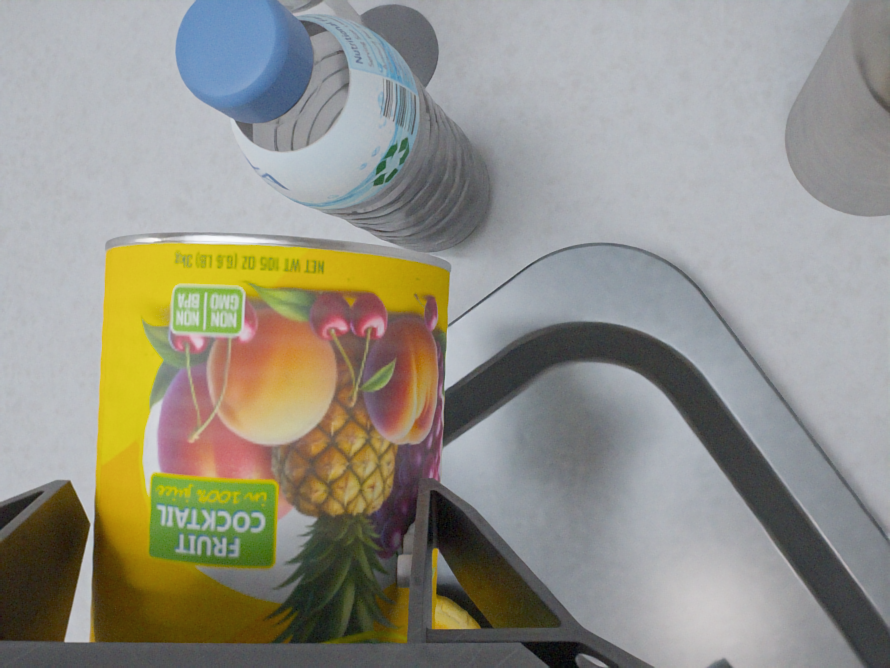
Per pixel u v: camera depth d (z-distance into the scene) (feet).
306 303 0.445
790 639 1.123
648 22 1.210
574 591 1.212
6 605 0.416
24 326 1.528
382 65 0.763
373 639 0.469
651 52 1.207
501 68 1.274
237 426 0.437
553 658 0.387
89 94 1.503
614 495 1.200
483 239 1.273
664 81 1.201
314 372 0.446
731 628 1.146
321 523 0.448
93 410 1.476
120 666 0.259
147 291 0.454
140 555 0.449
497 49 1.277
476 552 0.450
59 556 0.475
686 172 1.187
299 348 0.443
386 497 0.474
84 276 1.491
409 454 0.491
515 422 1.246
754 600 1.138
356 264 0.458
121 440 0.463
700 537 1.163
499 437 1.253
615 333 1.101
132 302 0.461
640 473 1.190
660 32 1.205
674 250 1.189
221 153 1.415
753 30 1.166
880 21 0.718
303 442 0.444
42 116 1.533
